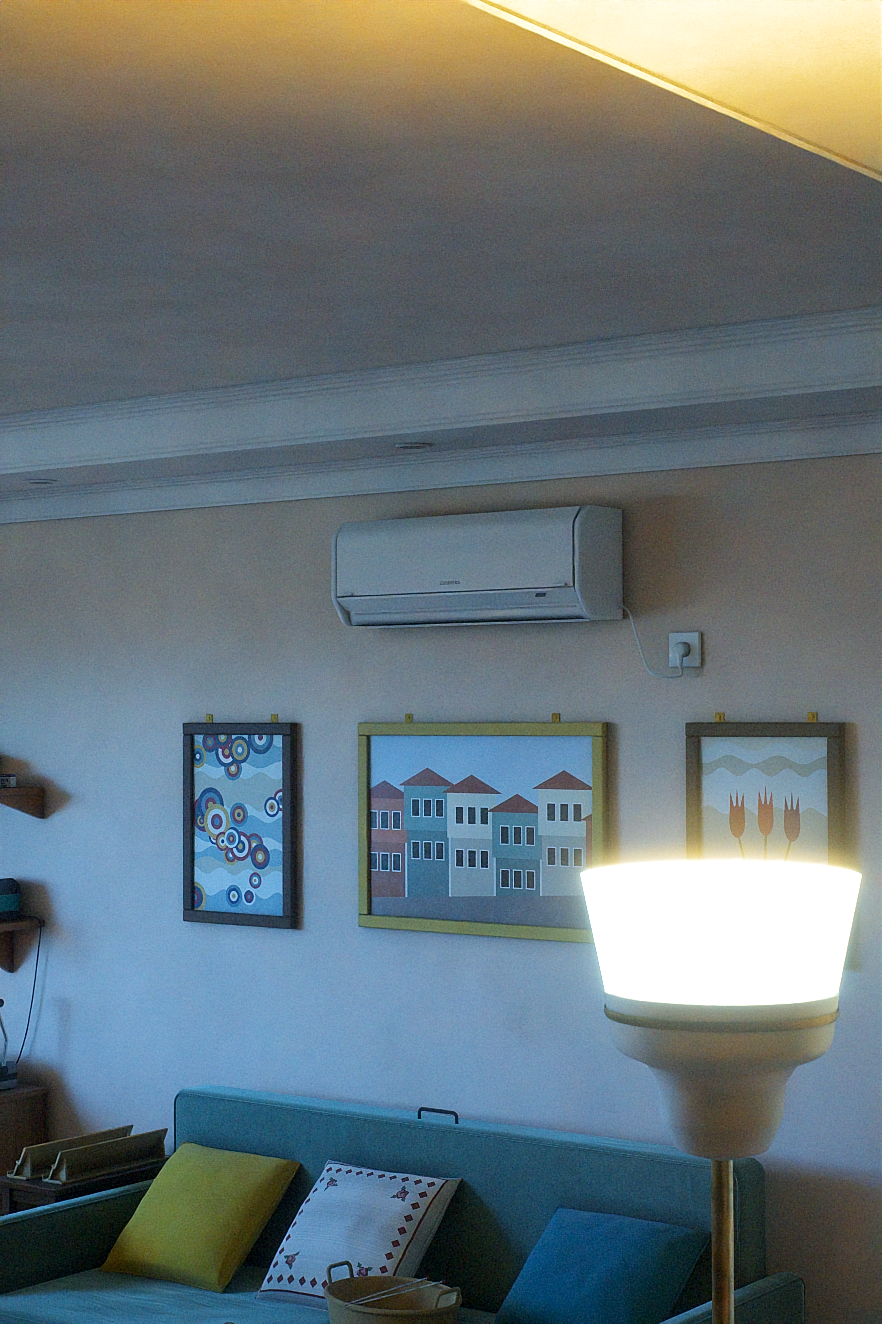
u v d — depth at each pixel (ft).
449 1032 19.190
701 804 17.645
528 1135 17.817
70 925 22.057
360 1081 19.780
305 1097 19.611
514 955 18.788
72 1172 19.982
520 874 18.697
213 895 20.820
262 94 9.782
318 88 9.692
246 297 14.576
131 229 12.507
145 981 21.416
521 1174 17.730
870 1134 16.771
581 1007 18.369
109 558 21.811
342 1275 17.602
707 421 17.206
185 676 21.162
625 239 12.831
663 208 12.042
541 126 10.339
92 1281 18.663
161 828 21.321
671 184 11.492
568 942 18.458
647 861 18.006
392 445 18.671
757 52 7.545
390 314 15.225
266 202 11.858
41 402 19.471
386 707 19.672
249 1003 20.598
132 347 16.555
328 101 9.899
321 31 8.879
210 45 9.059
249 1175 18.960
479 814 18.966
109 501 21.743
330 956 20.015
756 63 7.674
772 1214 17.263
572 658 18.482
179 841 21.174
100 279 13.948
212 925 20.897
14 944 22.547
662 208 12.042
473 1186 18.021
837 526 17.023
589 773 18.294
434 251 13.143
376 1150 18.617
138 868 21.499
